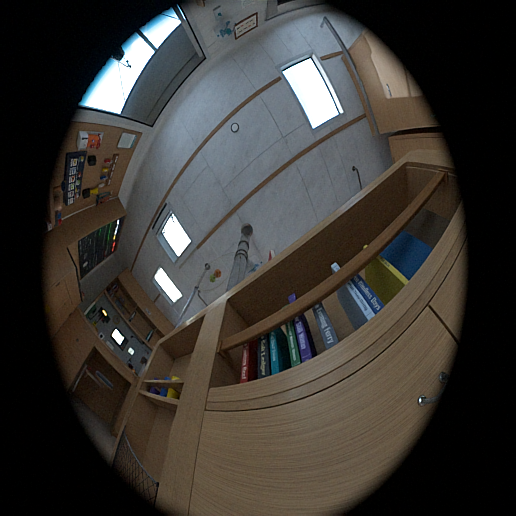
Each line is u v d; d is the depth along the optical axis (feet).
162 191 4.237
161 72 2.076
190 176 4.084
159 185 4.123
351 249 1.248
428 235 0.440
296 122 3.277
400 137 1.881
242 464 0.319
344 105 2.704
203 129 3.402
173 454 0.427
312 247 1.260
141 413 1.199
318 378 0.459
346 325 0.924
